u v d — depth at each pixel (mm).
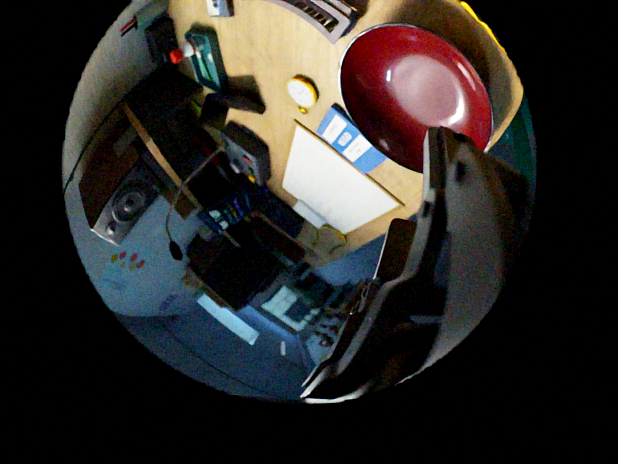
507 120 131
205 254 1378
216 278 1542
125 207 459
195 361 1344
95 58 254
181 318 2368
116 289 757
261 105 422
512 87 98
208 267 1338
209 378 1052
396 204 360
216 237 1440
